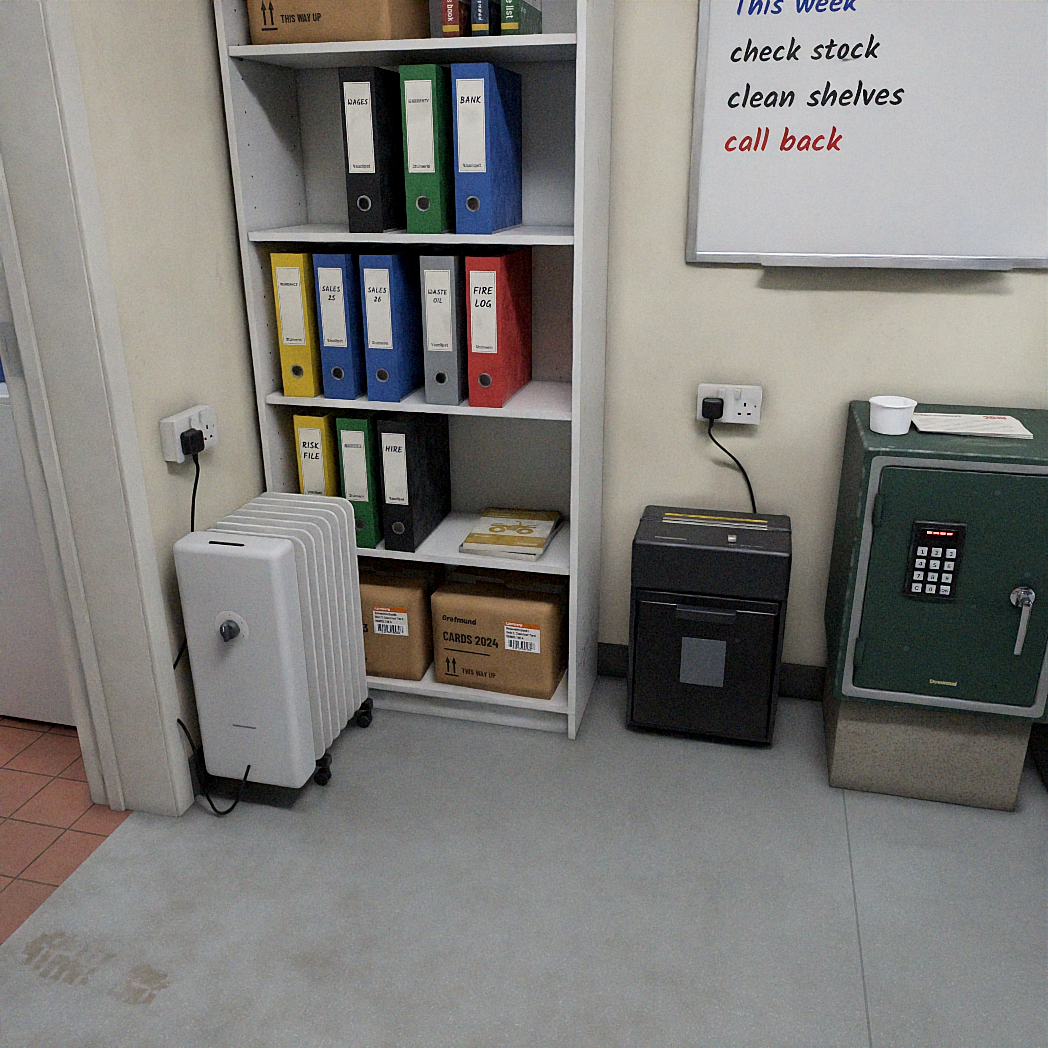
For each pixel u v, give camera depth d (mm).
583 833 1967
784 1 1911
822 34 1915
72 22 1543
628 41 2017
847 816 2013
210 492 2052
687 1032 1516
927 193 1969
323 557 1990
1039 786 2106
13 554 2180
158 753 1970
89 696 1947
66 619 1902
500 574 2410
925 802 2056
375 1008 1562
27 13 1480
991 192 1940
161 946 1689
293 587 1874
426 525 2296
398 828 1985
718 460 2289
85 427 1727
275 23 1897
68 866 1884
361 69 1871
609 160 2097
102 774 2032
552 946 1684
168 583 1929
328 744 2112
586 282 1946
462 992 1591
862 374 2138
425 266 1979
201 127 1911
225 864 1886
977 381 2084
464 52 1884
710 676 2183
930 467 1784
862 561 1878
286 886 1828
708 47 1973
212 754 2010
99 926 1734
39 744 2282
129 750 1987
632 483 2363
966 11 1843
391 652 2366
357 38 1866
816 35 1918
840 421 2186
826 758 2209
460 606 2272
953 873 1850
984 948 1674
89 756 2022
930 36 1872
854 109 1948
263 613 1847
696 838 1951
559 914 1755
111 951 1679
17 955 1672
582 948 1679
